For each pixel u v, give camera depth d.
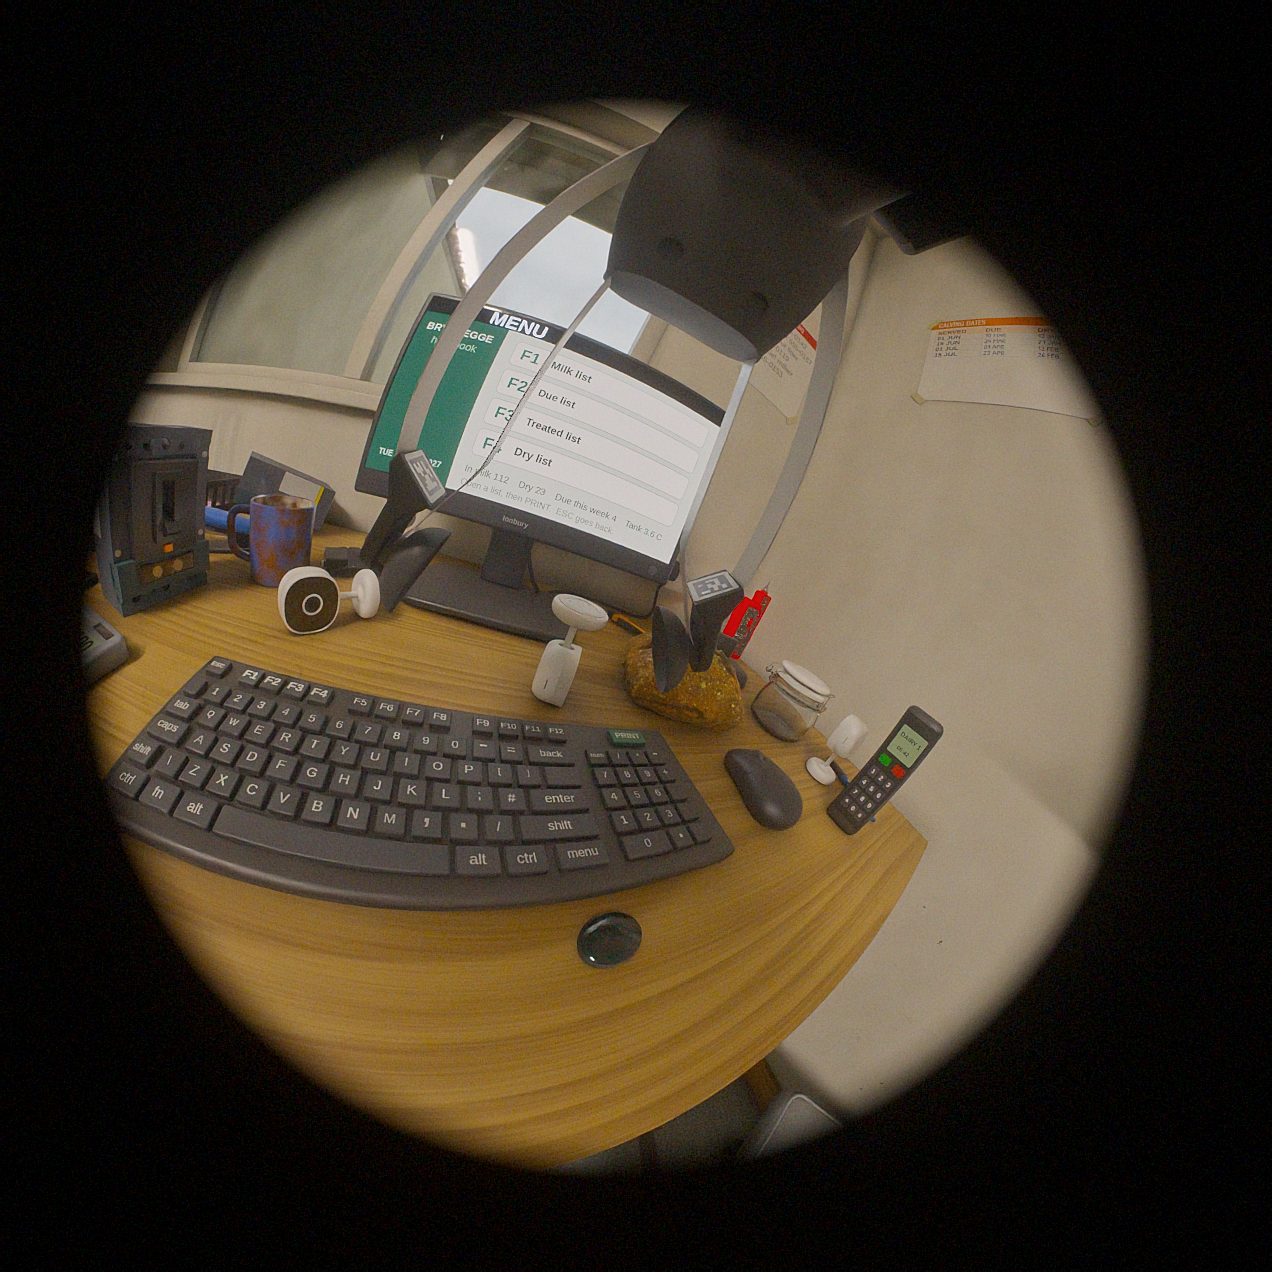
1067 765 0.125
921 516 0.408
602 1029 0.071
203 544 0.131
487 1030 0.057
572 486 0.386
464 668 0.276
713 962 0.114
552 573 0.662
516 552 0.456
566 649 0.275
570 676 0.263
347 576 0.310
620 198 0.842
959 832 0.248
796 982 0.102
